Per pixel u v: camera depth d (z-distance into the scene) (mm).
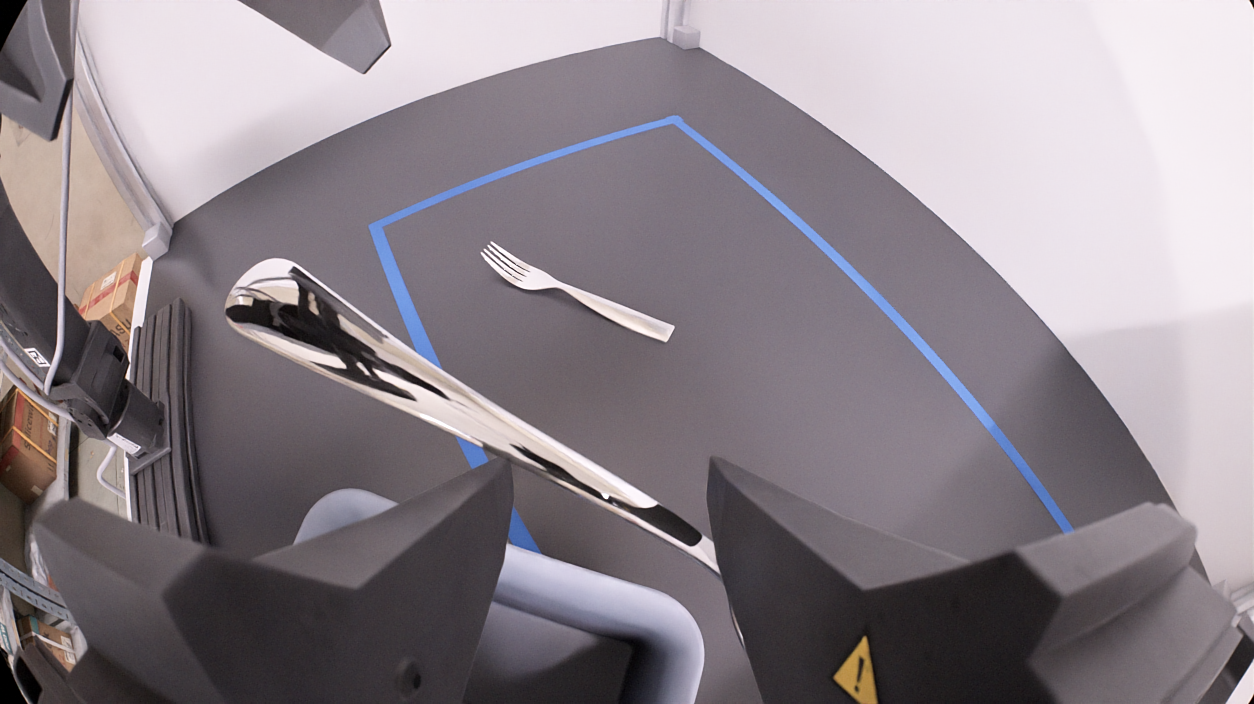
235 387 406
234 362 422
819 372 450
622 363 446
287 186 583
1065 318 475
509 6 664
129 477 305
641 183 586
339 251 511
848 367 455
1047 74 361
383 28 91
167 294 469
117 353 268
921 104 535
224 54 440
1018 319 506
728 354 456
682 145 637
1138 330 378
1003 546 354
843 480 392
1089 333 447
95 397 228
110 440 294
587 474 86
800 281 511
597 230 537
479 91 715
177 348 392
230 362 421
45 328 170
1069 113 361
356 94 631
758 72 758
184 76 415
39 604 432
